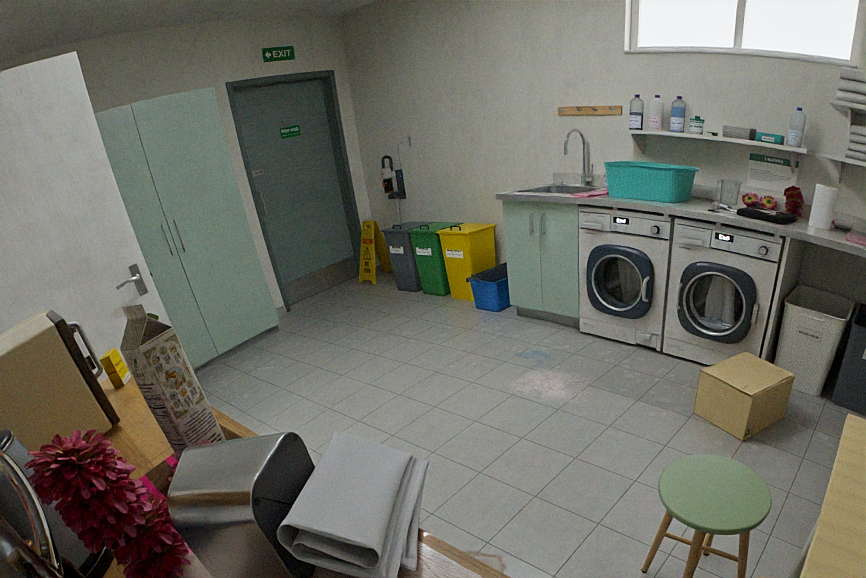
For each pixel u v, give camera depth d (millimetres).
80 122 900
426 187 3438
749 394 2033
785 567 1679
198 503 363
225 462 394
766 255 2110
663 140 2411
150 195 1926
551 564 1670
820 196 1965
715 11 1781
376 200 3773
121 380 856
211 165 2163
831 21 1567
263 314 3092
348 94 3013
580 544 1737
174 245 2236
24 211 899
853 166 2005
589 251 2591
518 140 2814
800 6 1578
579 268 2703
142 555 424
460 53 2462
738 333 2438
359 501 454
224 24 1849
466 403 2408
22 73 617
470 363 2736
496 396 2456
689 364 2762
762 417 2215
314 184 3370
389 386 2559
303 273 3753
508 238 2805
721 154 2318
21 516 344
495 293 3212
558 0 1979
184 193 2112
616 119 2435
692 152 2388
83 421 639
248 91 2398
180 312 2496
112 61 1423
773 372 2204
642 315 2678
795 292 2483
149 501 449
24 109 698
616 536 1768
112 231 1246
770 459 2125
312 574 475
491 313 3330
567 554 1703
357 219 3827
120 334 1486
